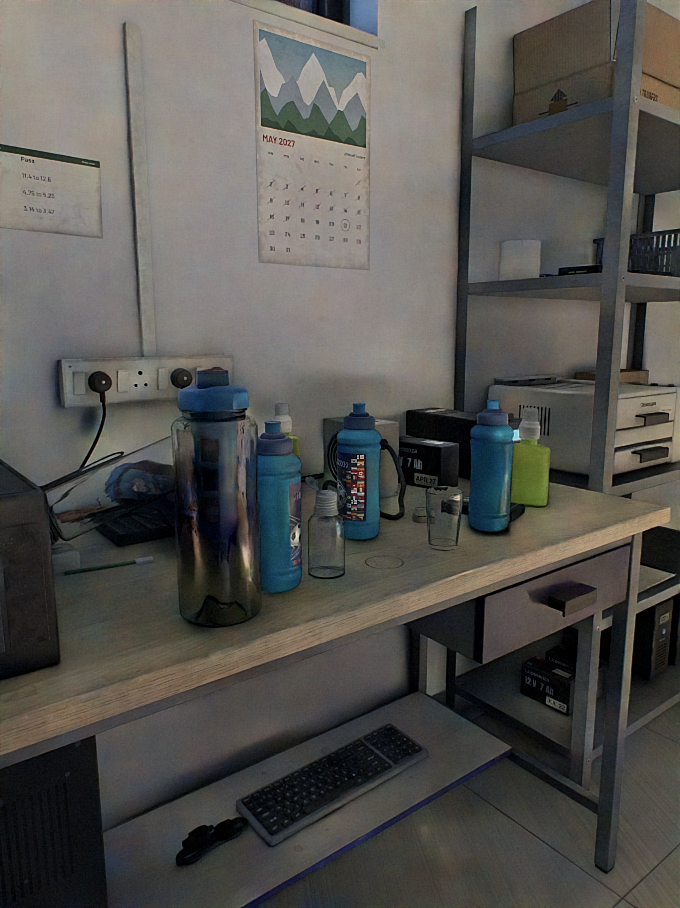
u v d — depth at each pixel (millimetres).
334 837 1280
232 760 1511
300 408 1489
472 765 1491
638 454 1600
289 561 826
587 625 1530
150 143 1206
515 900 1325
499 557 967
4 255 1089
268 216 1371
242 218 1338
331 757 1481
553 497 1315
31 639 636
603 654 2015
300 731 1623
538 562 1005
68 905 1043
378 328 1594
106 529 1056
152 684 640
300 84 1373
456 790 1643
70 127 1122
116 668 651
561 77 1525
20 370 1128
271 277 1397
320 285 1475
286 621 755
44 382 1154
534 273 1649
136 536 1030
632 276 1419
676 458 1725
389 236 1574
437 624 1096
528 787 1654
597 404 1449
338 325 1520
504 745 1562
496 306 1840
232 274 1342
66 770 1010
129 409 1252
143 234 1209
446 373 1757
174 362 1257
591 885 1360
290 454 821
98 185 1161
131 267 1217
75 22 1104
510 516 1141
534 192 1870
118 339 1221
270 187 1365
